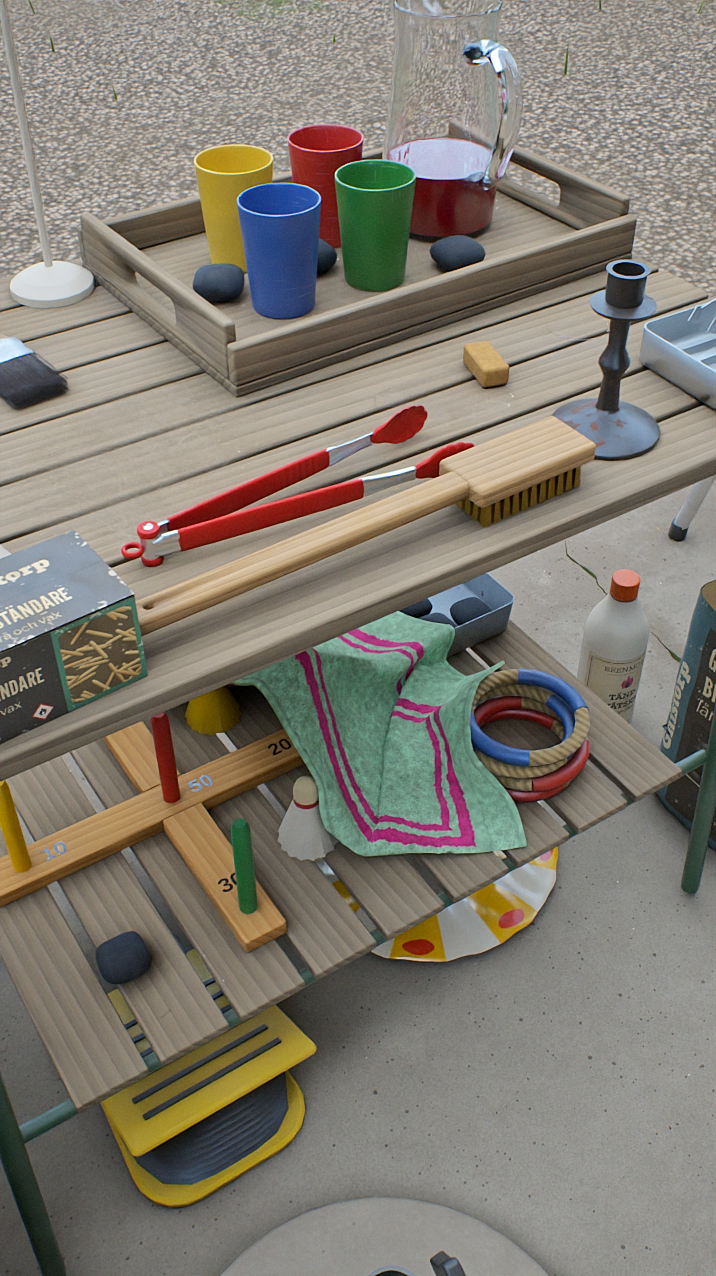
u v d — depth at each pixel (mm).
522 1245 1203
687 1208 1229
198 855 1216
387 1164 1264
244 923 1155
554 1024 1384
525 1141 1281
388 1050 1360
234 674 789
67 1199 1238
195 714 1361
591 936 1472
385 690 1387
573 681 1428
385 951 1447
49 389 1019
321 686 1264
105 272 1159
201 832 1238
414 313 1087
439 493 857
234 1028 1256
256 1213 1227
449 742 1299
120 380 1047
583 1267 1187
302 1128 1293
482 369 1024
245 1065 1195
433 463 914
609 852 1567
